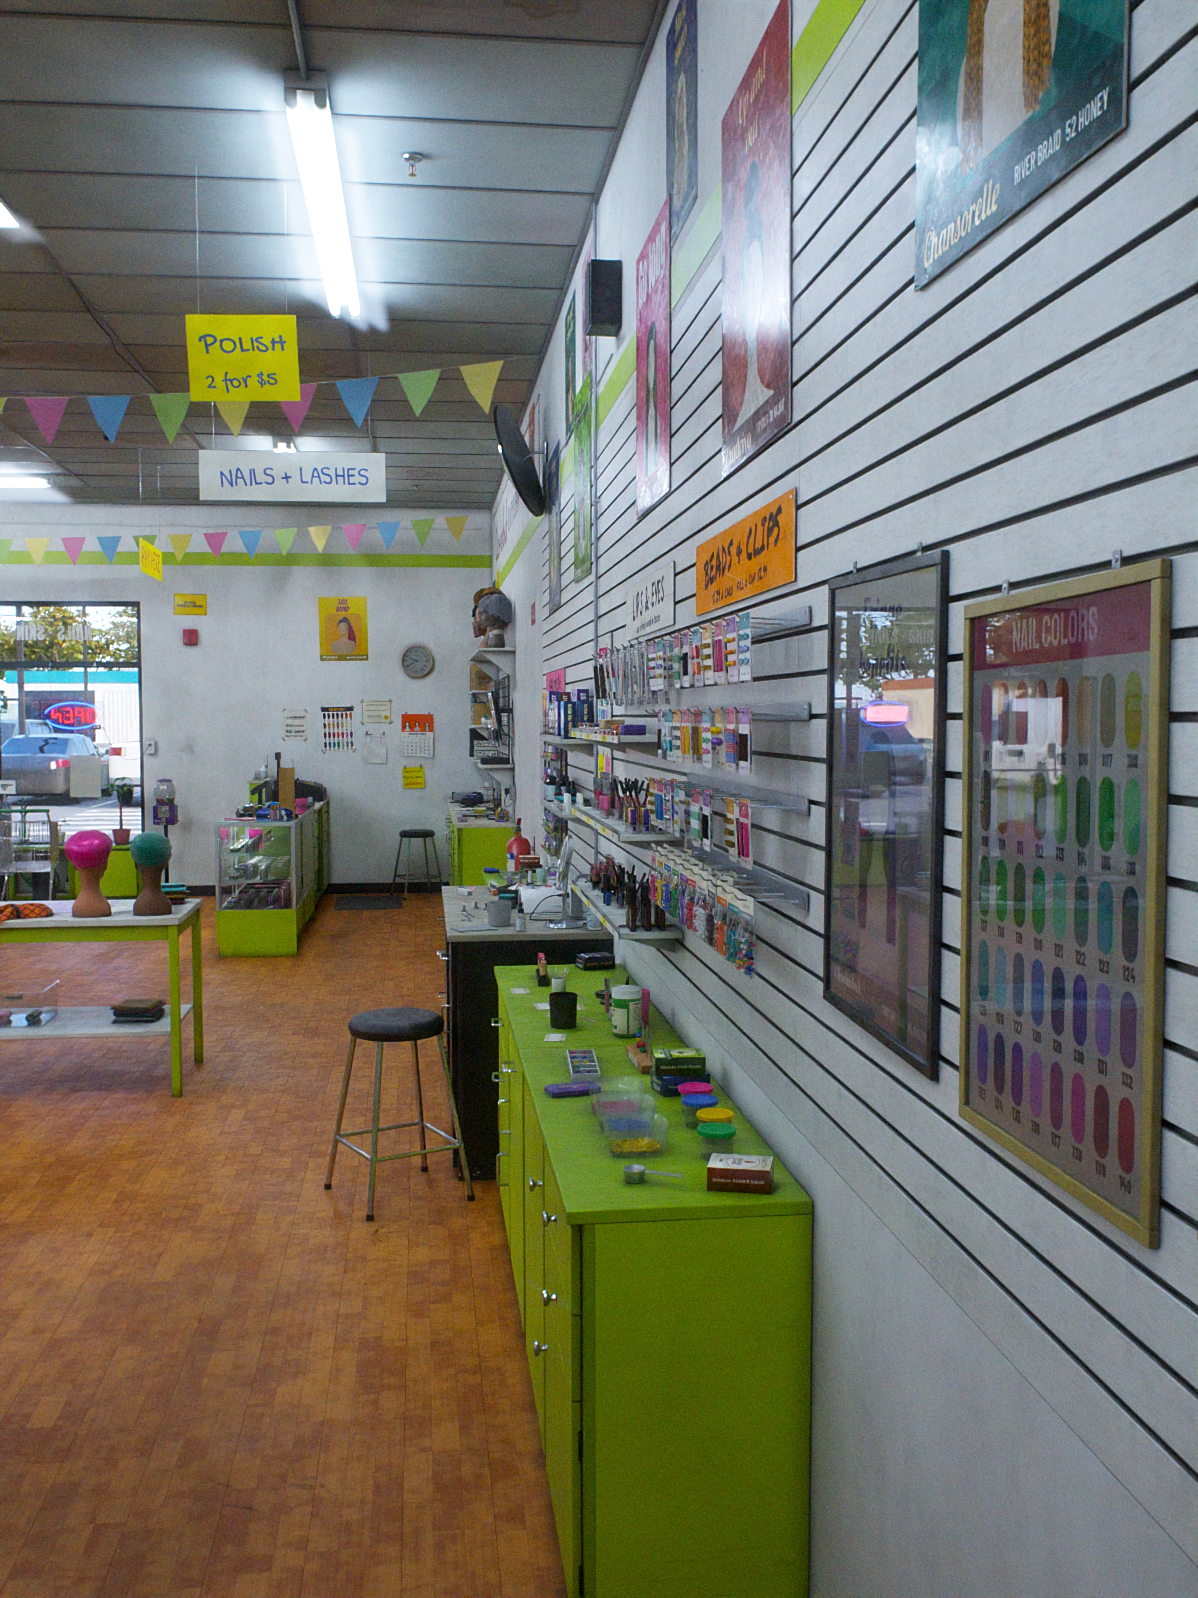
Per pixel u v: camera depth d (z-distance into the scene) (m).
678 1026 3.926
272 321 5.109
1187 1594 1.310
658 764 4.214
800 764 2.637
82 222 5.692
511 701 10.980
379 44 4.191
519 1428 3.407
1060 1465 1.575
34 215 5.605
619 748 4.843
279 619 13.461
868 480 2.220
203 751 13.458
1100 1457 1.481
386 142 4.910
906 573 2.037
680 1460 2.575
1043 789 1.595
